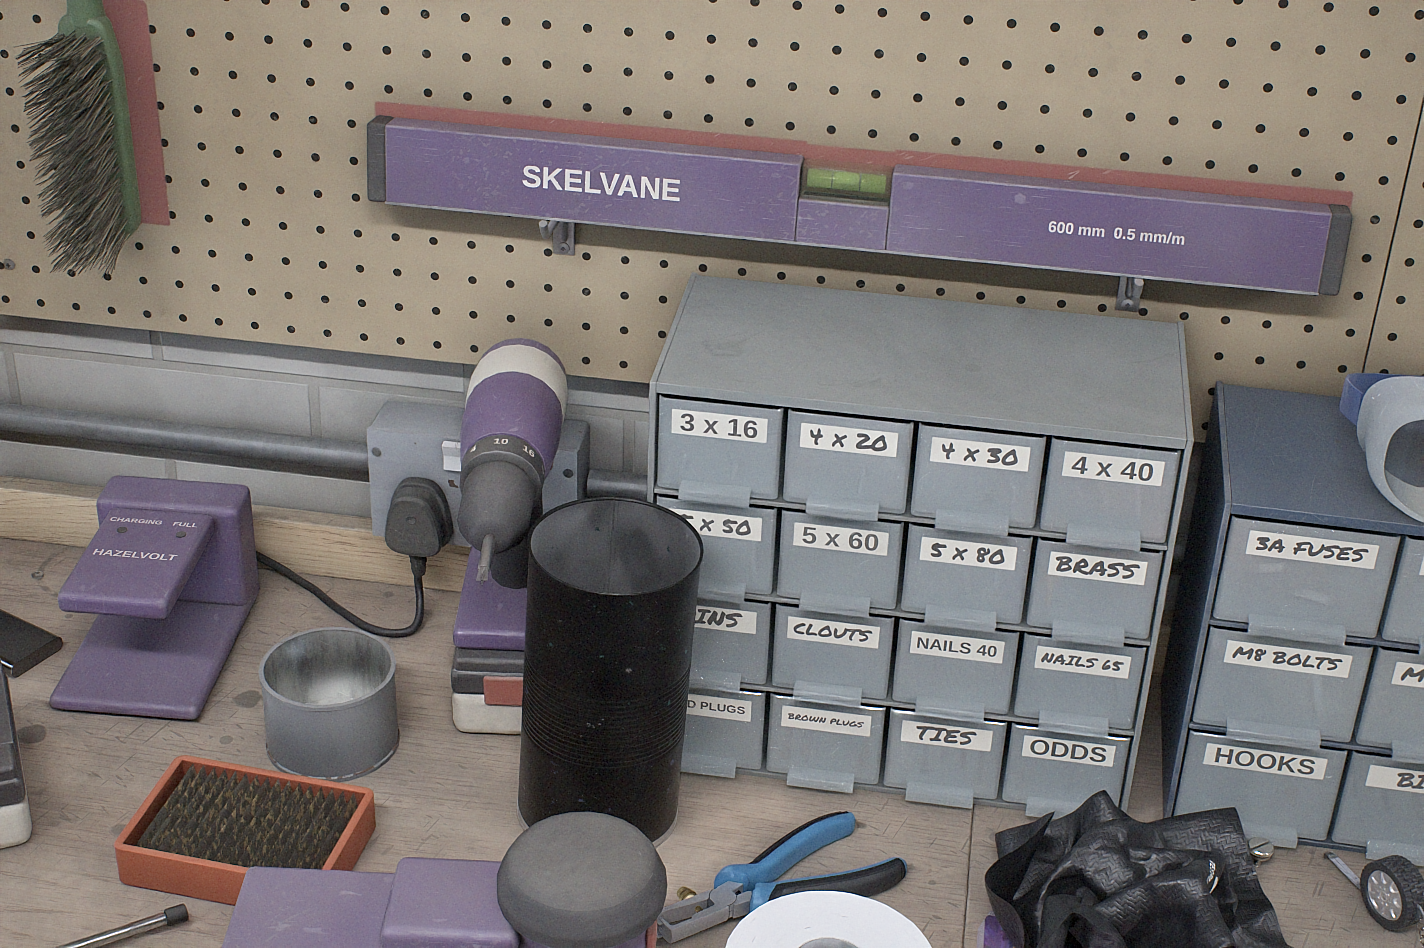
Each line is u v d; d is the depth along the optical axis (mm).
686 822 1294
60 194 1277
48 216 1388
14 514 1525
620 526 1247
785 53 1252
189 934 1196
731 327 1261
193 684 1373
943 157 1270
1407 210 1242
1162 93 1229
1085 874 1196
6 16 1318
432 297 1375
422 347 1395
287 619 1464
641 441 1436
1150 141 1245
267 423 1476
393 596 1493
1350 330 1287
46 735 1345
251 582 1459
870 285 1321
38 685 1389
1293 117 1224
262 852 1223
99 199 1308
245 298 1397
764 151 1286
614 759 1217
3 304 1429
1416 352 1287
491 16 1268
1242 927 1177
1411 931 1234
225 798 1265
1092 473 1184
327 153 1333
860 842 1284
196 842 1231
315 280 1382
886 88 1253
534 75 1284
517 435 1242
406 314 1384
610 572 1265
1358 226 1252
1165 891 1149
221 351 1451
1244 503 1184
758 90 1266
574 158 1278
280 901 1088
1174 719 1315
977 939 1213
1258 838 1277
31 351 1476
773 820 1299
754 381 1203
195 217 1371
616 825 1075
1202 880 1144
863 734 1304
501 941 1049
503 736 1361
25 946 1183
